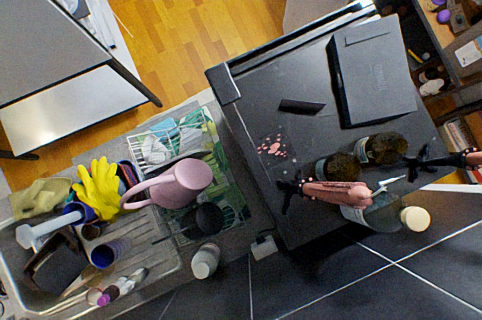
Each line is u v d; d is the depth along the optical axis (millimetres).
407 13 1992
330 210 665
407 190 667
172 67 2102
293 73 678
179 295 1019
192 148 1148
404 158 663
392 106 613
